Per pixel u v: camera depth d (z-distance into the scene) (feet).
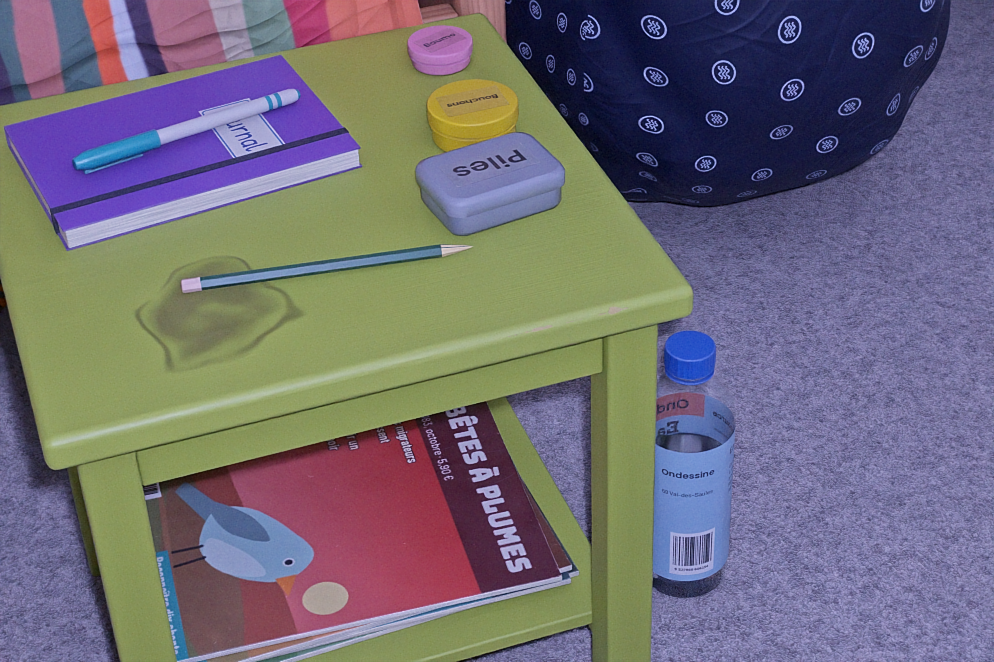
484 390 3.361
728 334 5.217
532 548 3.985
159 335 3.237
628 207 3.513
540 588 3.940
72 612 4.435
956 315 5.253
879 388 5.005
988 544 4.517
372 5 4.081
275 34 4.085
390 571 3.944
